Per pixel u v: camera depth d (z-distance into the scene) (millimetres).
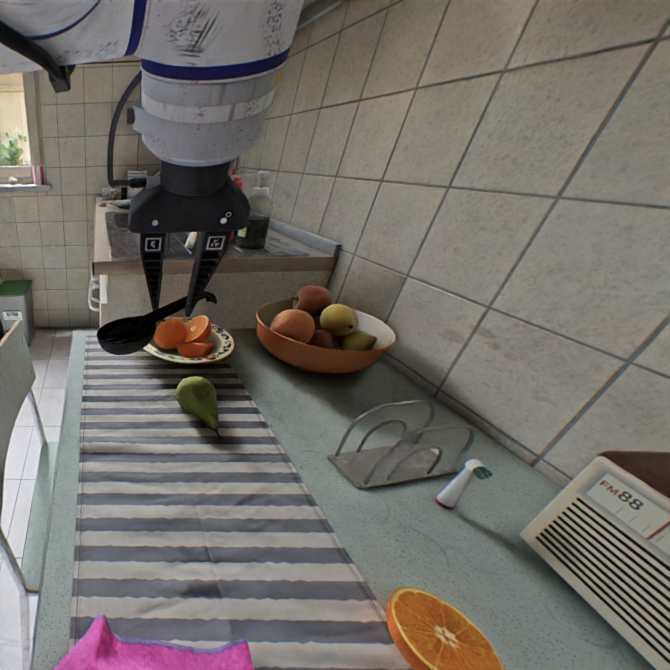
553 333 436
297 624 309
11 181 2026
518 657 286
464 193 539
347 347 629
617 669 278
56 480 452
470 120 530
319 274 840
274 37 201
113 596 331
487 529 381
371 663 284
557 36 431
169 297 878
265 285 857
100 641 279
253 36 196
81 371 679
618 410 382
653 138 357
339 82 814
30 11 132
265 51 204
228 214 315
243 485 438
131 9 184
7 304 2105
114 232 1122
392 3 668
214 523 393
